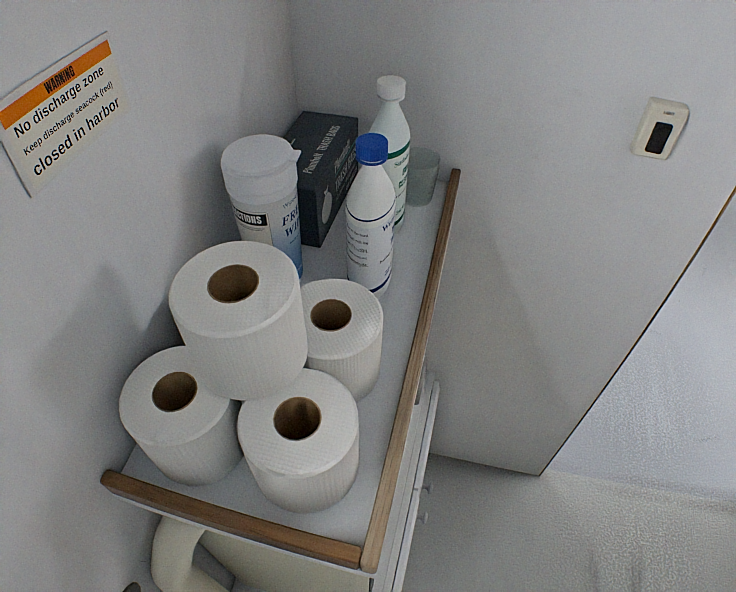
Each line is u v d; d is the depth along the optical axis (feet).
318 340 1.580
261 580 2.577
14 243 1.023
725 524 4.688
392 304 2.117
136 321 1.561
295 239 1.990
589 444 5.369
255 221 1.820
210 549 2.217
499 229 2.894
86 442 1.394
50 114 1.033
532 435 4.536
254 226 1.842
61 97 1.053
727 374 5.992
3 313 1.024
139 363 1.618
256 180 1.672
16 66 0.920
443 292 3.408
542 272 3.052
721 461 5.180
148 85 1.377
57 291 1.187
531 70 2.173
